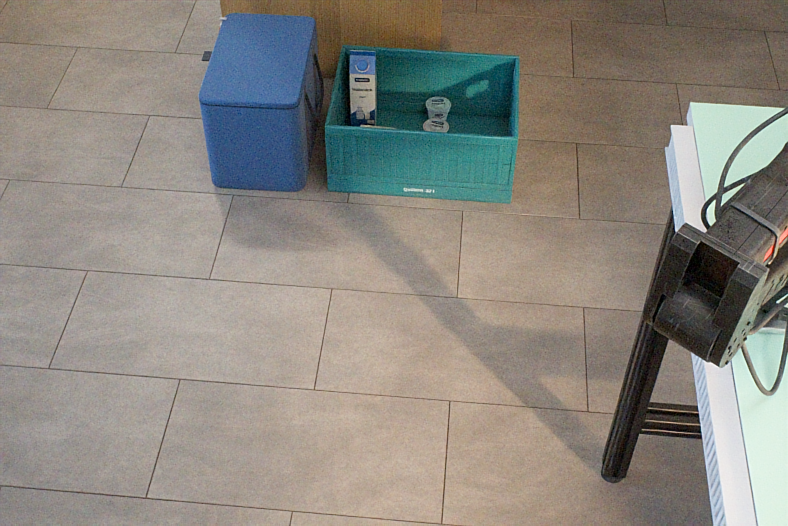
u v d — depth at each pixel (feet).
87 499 6.845
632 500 6.866
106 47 10.312
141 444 7.140
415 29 9.494
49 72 10.026
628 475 6.996
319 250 8.417
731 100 9.793
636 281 8.205
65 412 7.317
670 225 5.340
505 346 7.748
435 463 7.051
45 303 8.011
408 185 8.752
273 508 6.809
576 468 7.031
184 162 9.141
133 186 8.925
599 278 8.225
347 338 7.791
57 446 7.124
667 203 8.821
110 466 7.018
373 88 9.056
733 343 3.114
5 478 6.950
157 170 9.067
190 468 7.012
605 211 8.749
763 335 3.918
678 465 7.052
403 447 7.136
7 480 6.939
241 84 8.358
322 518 6.760
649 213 8.736
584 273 8.261
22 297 8.052
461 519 6.761
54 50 10.272
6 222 8.615
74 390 7.448
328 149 8.546
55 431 7.208
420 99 9.470
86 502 6.830
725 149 4.653
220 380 7.517
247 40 8.774
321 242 8.479
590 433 7.224
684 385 7.512
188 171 9.061
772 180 3.174
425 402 7.396
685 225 3.069
